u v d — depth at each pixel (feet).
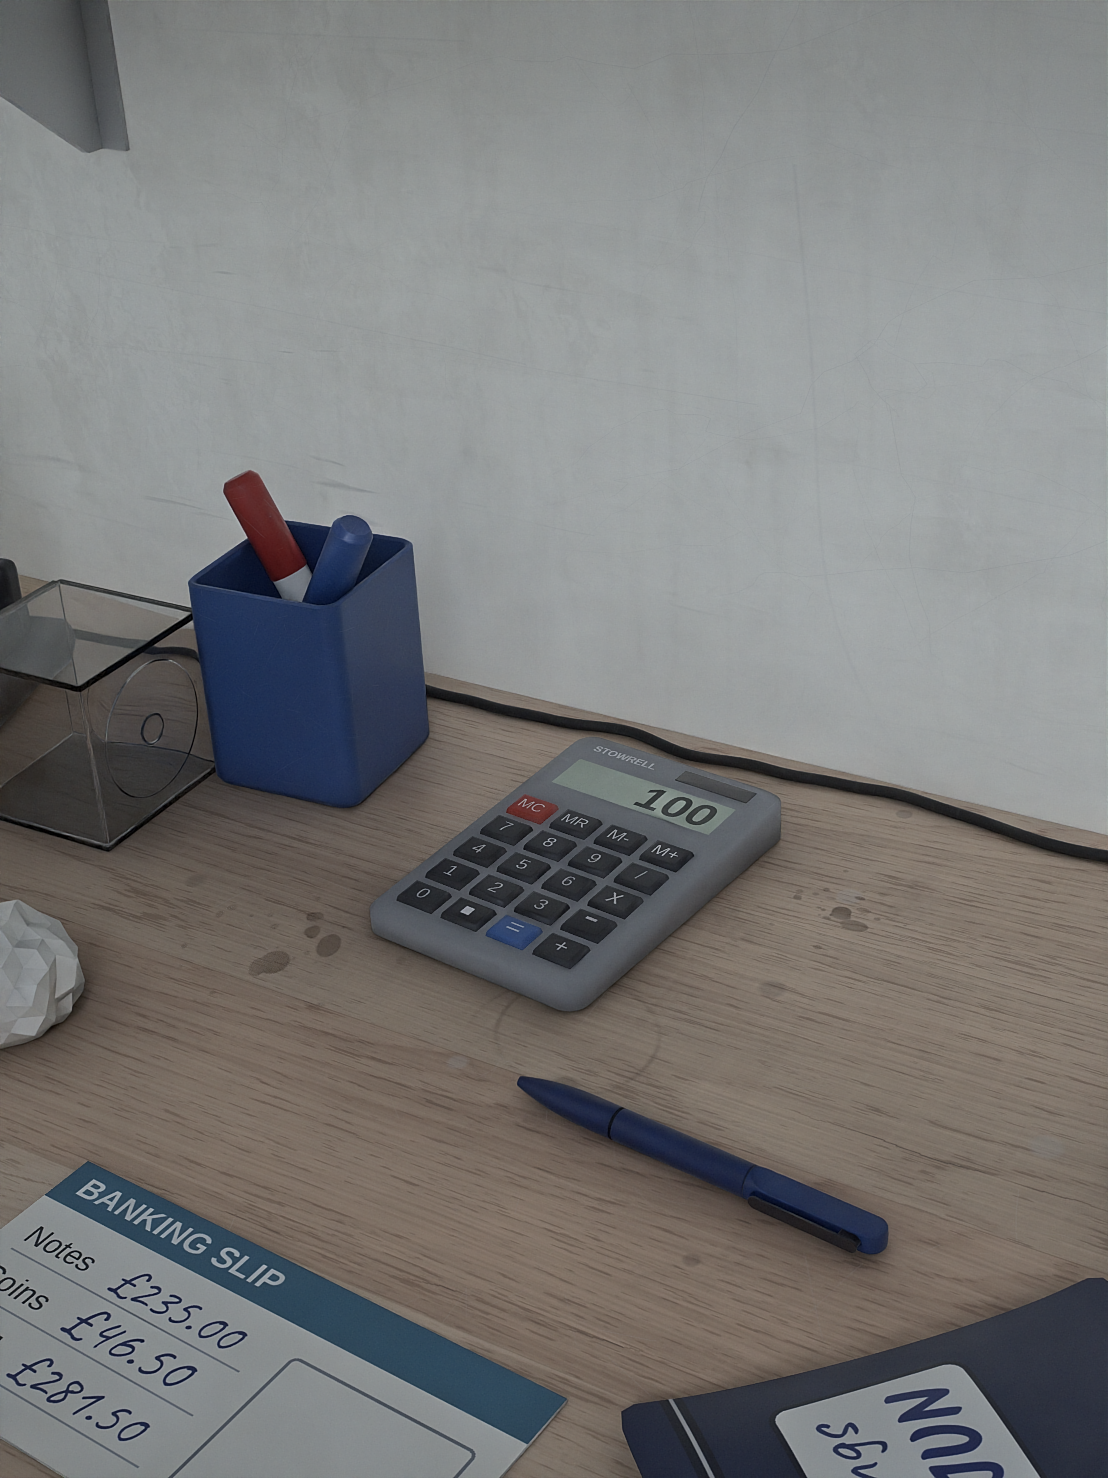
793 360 2.623
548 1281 2.019
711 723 2.955
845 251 2.519
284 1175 2.173
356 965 2.500
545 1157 2.178
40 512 3.495
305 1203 2.133
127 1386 1.919
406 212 2.828
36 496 3.482
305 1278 2.032
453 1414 1.871
